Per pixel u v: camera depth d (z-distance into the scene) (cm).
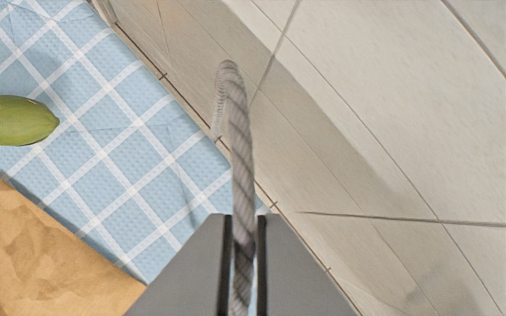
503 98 18.8
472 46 18.7
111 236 33.8
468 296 38.6
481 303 36.4
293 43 38.8
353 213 59.0
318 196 70.9
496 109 19.8
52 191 35.0
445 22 19.4
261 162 95.2
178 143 33.1
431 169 31.0
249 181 10.8
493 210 25.9
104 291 32.7
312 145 55.2
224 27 52.5
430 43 21.7
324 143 50.5
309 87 42.8
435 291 47.3
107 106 34.4
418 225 40.4
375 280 73.2
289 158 70.8
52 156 35.2
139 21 98.4
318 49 35.2
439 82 23.3
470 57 19.3
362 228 59.8
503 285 30.2
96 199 34.2
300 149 61.5
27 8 36.2
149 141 33.6
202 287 9.5
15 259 34.4
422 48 22.7
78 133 34.8
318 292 8.8
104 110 34.4
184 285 9.7
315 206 77.9
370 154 40.4
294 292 8.9
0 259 34.9
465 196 28.5
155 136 33.5
